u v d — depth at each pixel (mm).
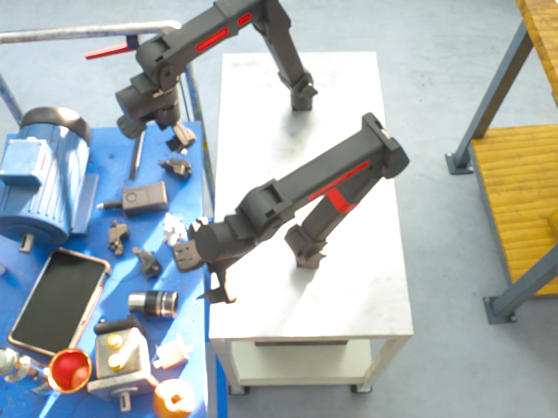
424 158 2259
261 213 878
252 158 1360
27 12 2671
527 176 1964
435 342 1899
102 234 1260
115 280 1207
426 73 2477
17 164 1098
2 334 1150
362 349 1671
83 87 2442
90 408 1080
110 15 2657
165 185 1322
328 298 1189
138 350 1028
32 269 1219
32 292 1156
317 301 1186
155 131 1398
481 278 2010
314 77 1484
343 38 2580
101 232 1263
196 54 1014
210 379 1841
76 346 1138
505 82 1765
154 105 1039
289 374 1636
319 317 1169
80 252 1239
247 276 1213
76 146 1217
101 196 1308
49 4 2697
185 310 1175
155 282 1205
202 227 891
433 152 2273
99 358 1017
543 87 2440
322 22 2630
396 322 1163
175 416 1015
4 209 1097
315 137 1390
